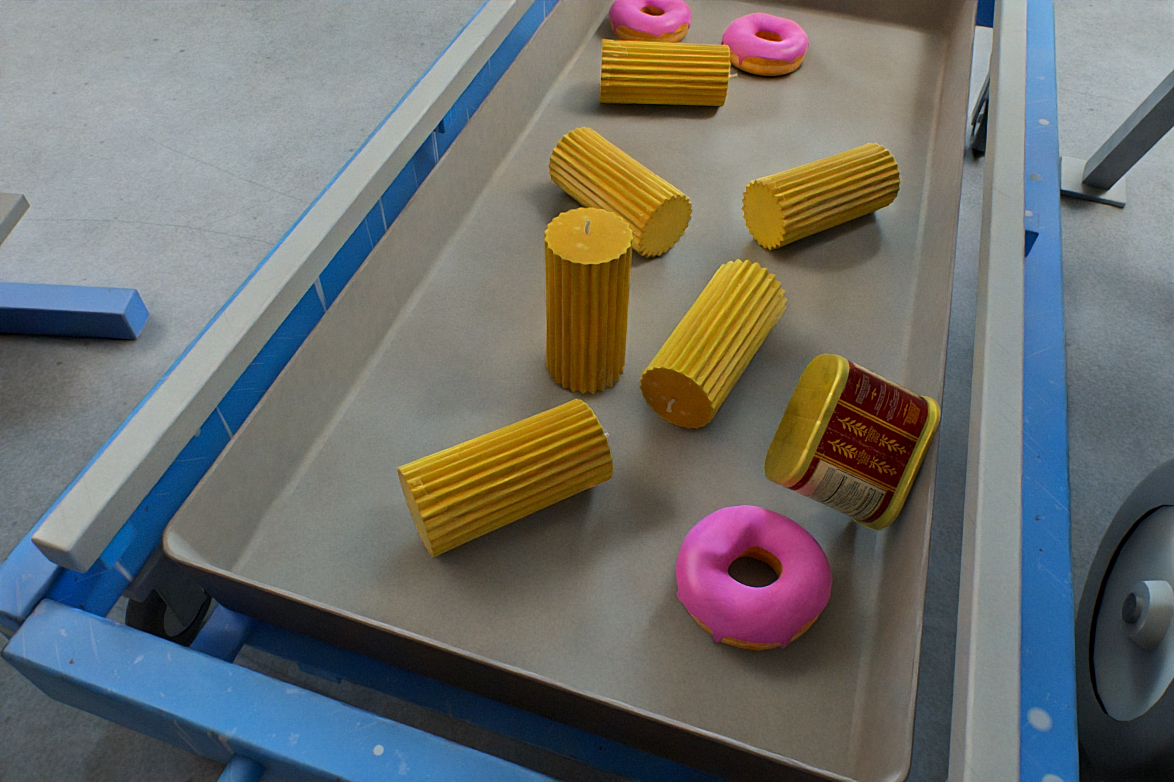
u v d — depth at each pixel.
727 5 1.153
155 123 1.187
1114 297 0.998
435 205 0.795
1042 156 0.839
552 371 0.723
